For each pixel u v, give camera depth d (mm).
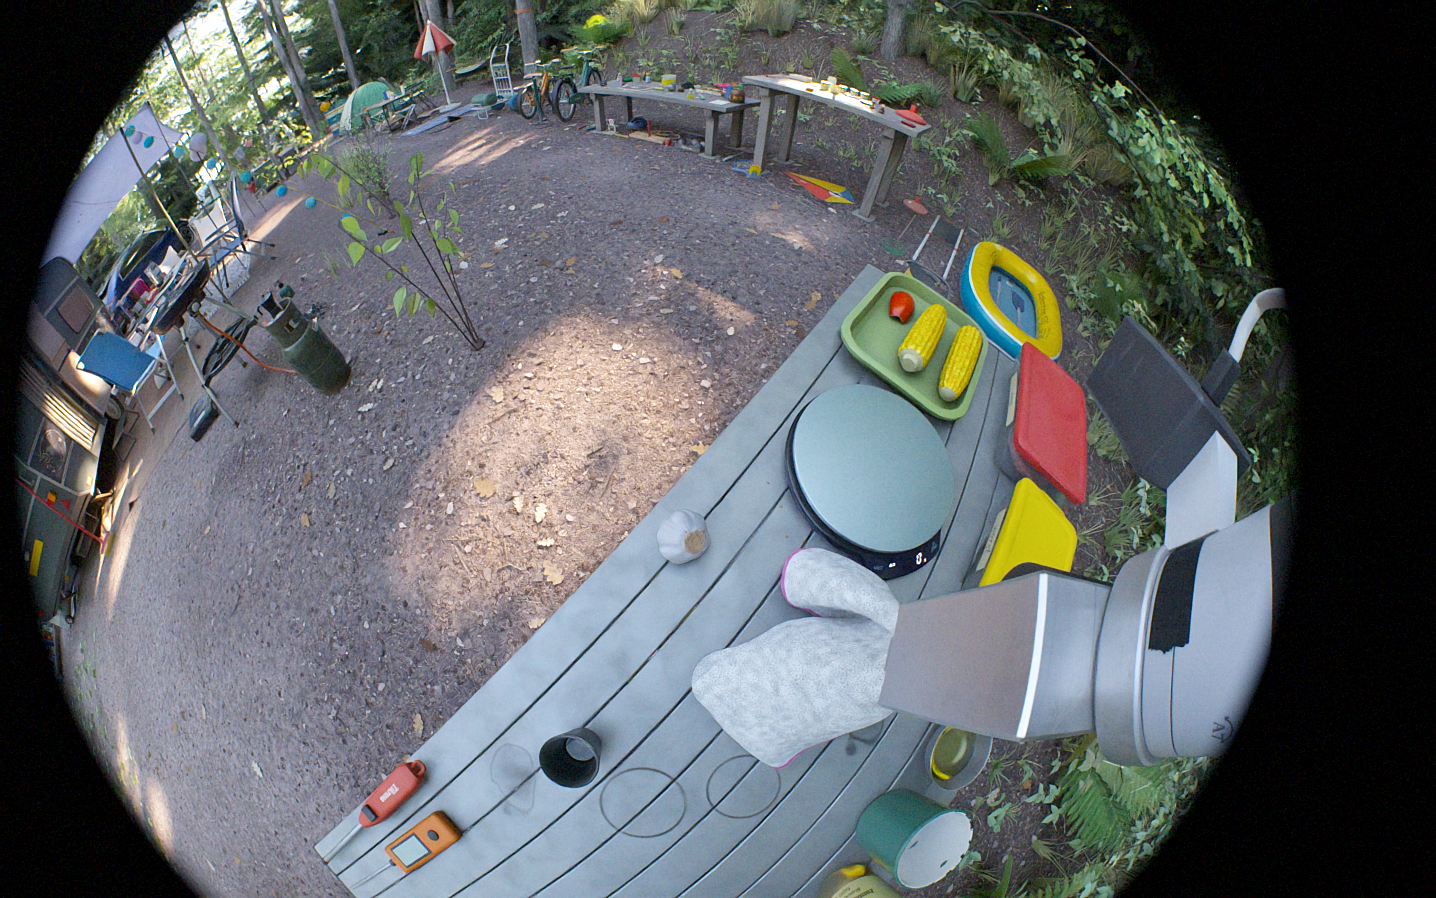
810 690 230
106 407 1248
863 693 201
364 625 1022
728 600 350
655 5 3308
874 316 523
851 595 252
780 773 268
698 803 258
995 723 57
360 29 6218
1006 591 76
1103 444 1251
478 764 270
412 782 236
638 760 280
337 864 170
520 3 3361
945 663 90
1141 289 1485
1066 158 1527
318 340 1282
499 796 255
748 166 2428
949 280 1843
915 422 400
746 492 401
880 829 197
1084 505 1150
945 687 84
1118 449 1177
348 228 697
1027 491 325
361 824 200
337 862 171
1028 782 644
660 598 353
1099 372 74
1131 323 57
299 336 1190
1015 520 311
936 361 484
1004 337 1449
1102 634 51
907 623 122
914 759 258
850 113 2623
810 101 2664
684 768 276
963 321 509
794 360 484
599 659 326
